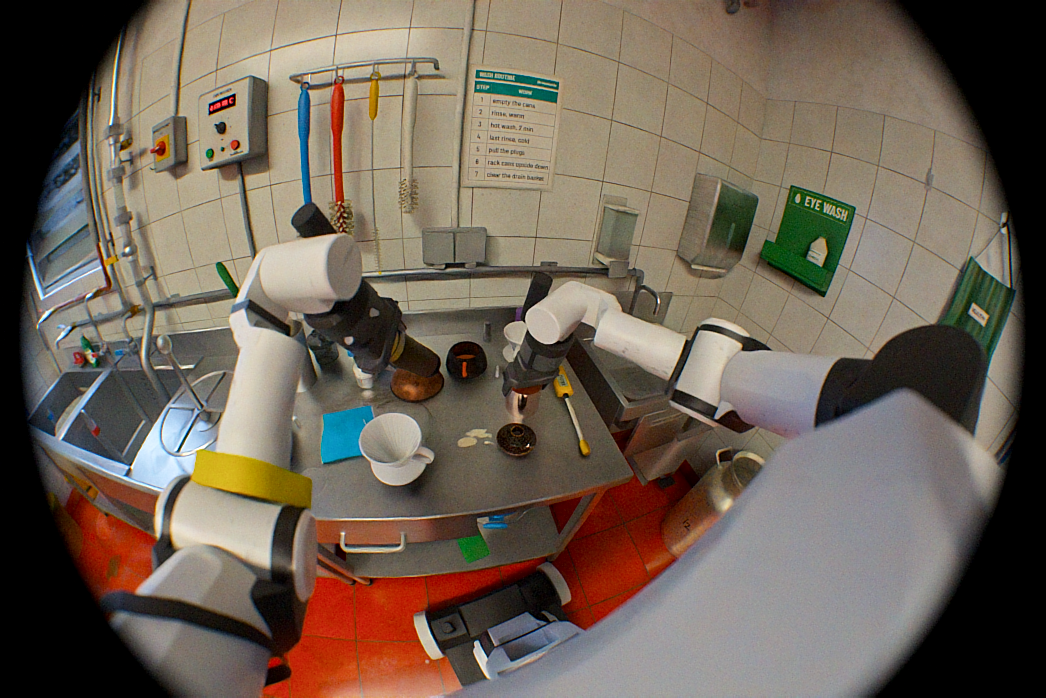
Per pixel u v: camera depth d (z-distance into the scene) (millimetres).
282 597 91
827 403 140
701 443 1333
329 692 359
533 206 794
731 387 271
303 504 175
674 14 480
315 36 350
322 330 277
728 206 799
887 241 397
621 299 1047
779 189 787
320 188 595
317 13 309
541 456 576
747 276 1035
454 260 791
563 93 617
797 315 806
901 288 372
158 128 224
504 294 931
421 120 583
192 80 235
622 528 1184
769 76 616
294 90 419
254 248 602
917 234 279
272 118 436
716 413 291
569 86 610
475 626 658
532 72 567
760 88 654
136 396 519
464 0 407
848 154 448
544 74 576
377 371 397
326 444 506
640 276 969
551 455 580
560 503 1304
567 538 824
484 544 906
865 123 331
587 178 781
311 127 496
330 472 463
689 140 762
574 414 667
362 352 353
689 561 64
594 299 471
